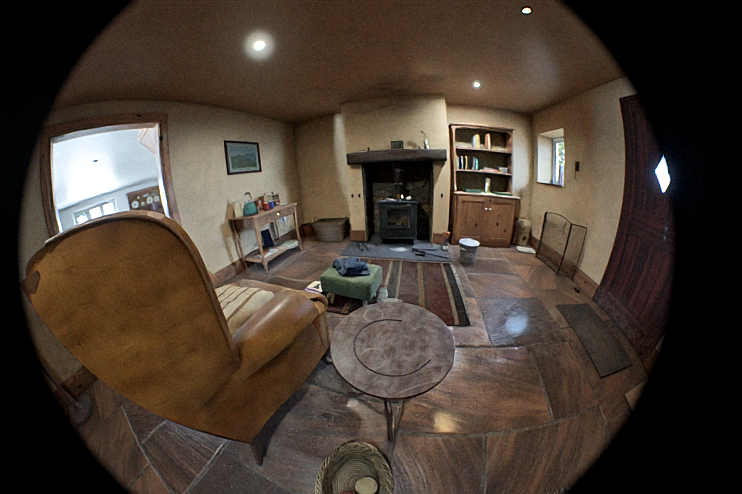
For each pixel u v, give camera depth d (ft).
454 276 5.740
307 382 2.853
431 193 8.001
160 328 0.755
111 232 0.481
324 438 1.840
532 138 5.654
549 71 1.740
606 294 1.976
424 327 1.732
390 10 1.742
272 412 1.758
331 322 4.410
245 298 2.351
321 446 1.713
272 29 2.070
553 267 4.889
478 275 5.543
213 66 2.655
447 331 1.617
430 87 5.387
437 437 1.618
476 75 3.721
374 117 7.261
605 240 2.191
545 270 4.869
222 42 1.938
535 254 6.187
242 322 2.022
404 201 8.068
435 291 5.080
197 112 4.312
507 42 1.637
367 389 1.182
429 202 9.111
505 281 4.900
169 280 0.844
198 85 3.170
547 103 3.438
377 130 7.477
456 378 2.510
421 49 3.057
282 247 8.231
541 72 2.003
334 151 9.825
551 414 1.044
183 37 1.213
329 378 2.923
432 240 8.525
